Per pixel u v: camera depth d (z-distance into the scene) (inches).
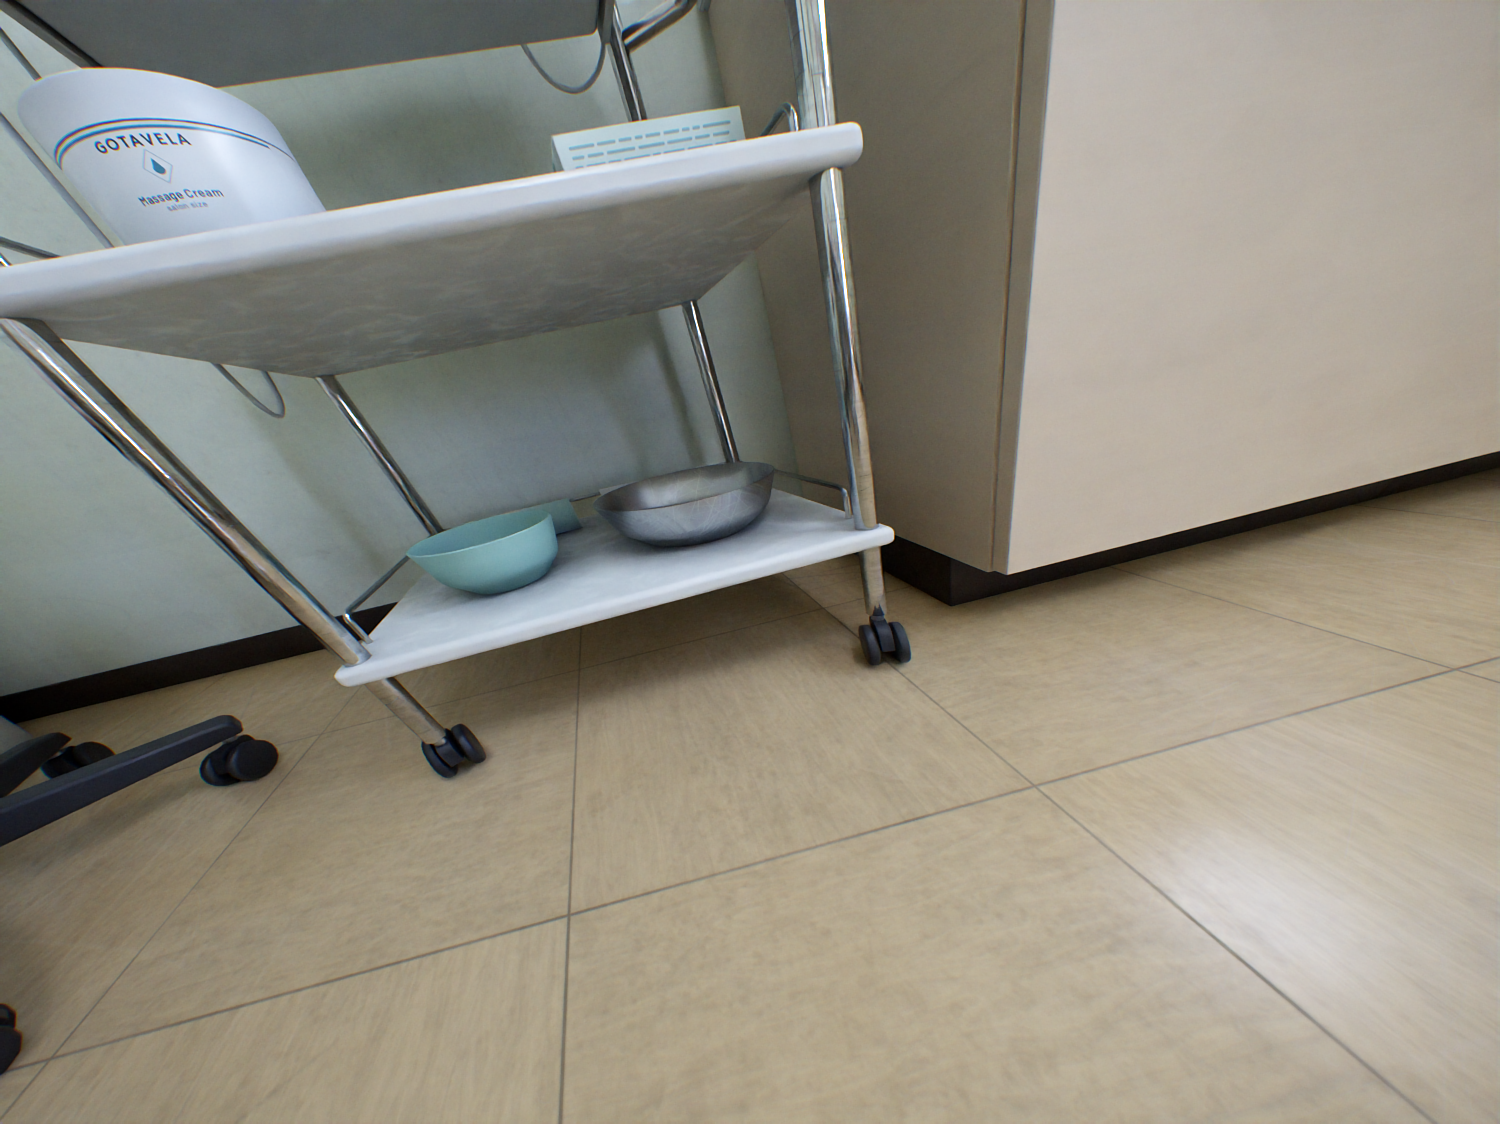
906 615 20.19
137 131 8.27
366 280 10.24
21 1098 9.88
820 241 10.66
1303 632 14.58
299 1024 10.10
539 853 12.86
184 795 18.87
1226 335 12.84
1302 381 14.06
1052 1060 7.36
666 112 20.48
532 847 13.09
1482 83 10.65
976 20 9.96
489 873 12.60
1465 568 15.74
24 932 14.03
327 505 26.63
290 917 12.61
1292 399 14.34
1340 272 12.45
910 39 11.50
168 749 17.06
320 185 19.84
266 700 25.56
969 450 15.28
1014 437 13.50
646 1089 8.02
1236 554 19.31
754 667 18.94
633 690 19.20
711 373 22.60
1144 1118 6.67
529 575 16.12
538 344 24.25
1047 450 13.80
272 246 8.36
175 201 8.78
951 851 10.64
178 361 22.10
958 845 10.73
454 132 19.69
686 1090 7.91
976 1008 8.11
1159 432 14.14
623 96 17.22
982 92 10.44
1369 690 12.24
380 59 14.94
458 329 16.62
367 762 18.39
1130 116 9.83
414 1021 9.70
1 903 15.35
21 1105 9.76
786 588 25.11
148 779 20.56
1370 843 9.14
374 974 10.76
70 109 8.03
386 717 21.27
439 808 15.24
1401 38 9.93
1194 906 8.80
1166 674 14.15
